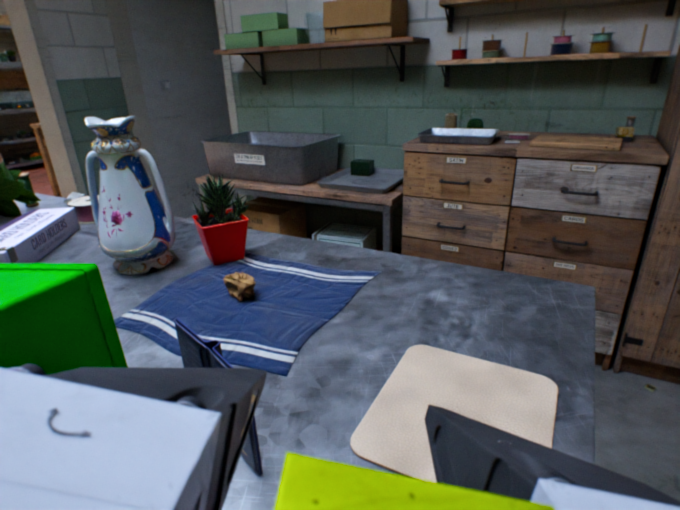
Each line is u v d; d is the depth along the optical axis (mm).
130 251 703
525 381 450
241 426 96
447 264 726
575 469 86
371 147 2473
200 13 3741
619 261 1632
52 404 61
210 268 743
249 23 2321
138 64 3312
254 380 110
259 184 2292
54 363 376
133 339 554
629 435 1515
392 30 1957
